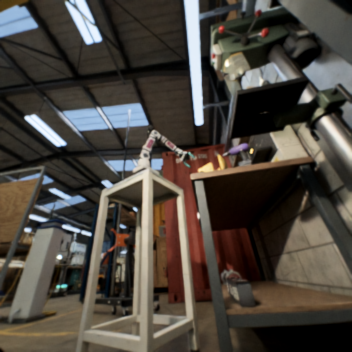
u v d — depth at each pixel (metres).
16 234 2.235
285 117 0.658
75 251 8.152
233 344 0.900
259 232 2.115
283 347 0.822
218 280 0.770
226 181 1.088
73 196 12.707
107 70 4.951
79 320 1.733
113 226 4.036
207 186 1.132
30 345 1.099
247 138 1.524
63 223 2.485
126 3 3.656
